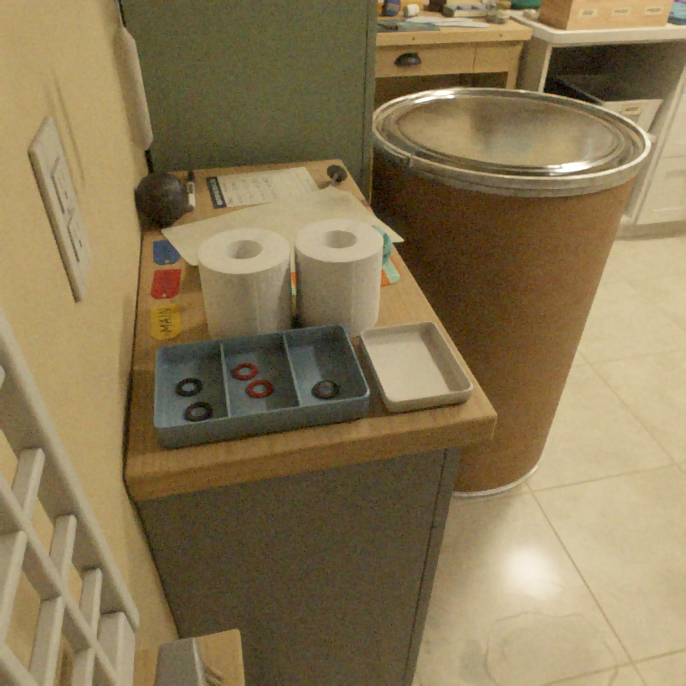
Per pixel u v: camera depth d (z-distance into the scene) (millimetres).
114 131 737
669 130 2392
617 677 1229
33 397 223
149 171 1110
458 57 2157
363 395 575
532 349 1284
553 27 2088
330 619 774
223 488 567
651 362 2043
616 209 1151
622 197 1144
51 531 319
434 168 1074
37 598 287
